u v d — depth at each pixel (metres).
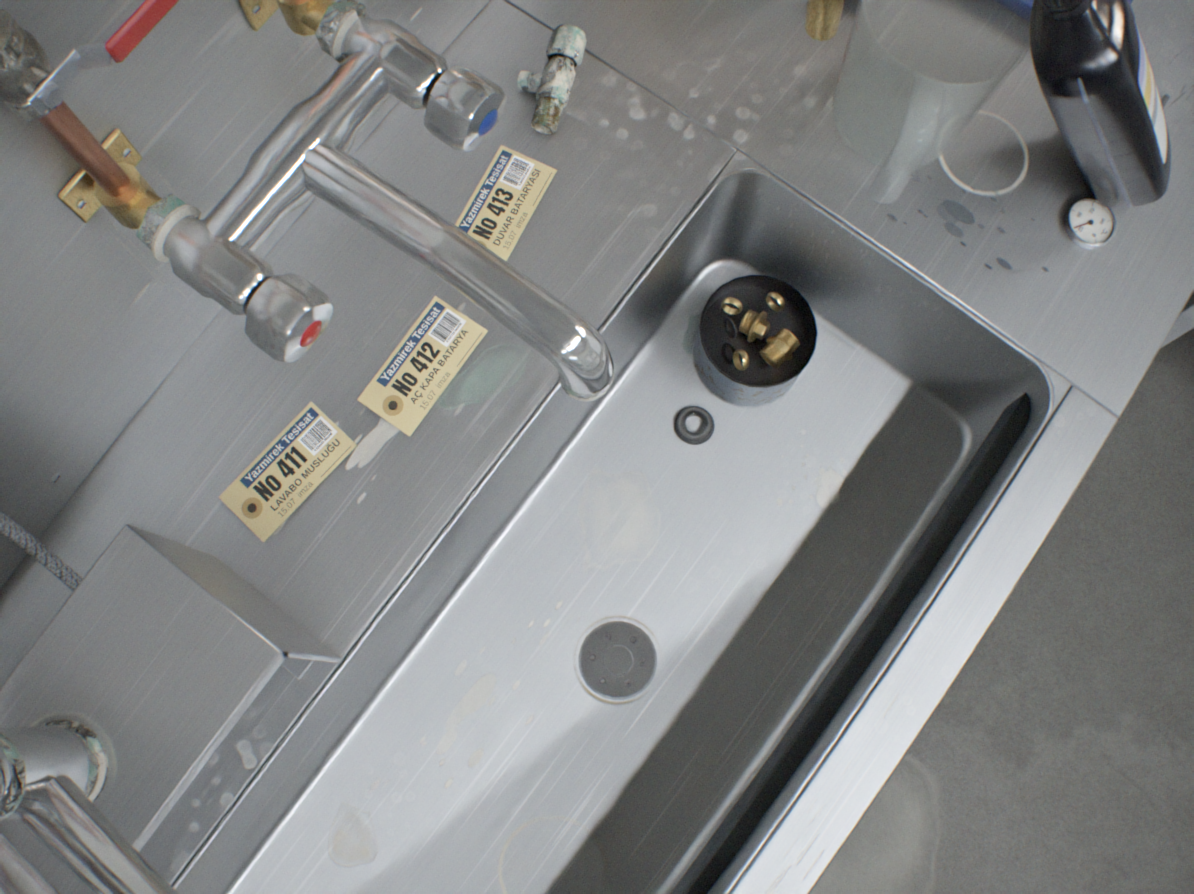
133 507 0.782
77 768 0.558
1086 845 1.591
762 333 0.905
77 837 0.509
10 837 0.583
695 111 0.843
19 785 0.494
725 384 0.914
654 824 0.889
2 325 0.593
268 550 0.776
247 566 0.774
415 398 0.795
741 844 0.770
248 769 0.746
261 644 0.605
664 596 0.926
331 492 0.784
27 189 0.542
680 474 0.946
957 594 0.770
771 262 0.948
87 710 0.597
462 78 0.572
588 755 0.900
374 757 0.900
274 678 0.758
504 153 0.833
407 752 0.901
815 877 0.732
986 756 1.619
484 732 0.904
